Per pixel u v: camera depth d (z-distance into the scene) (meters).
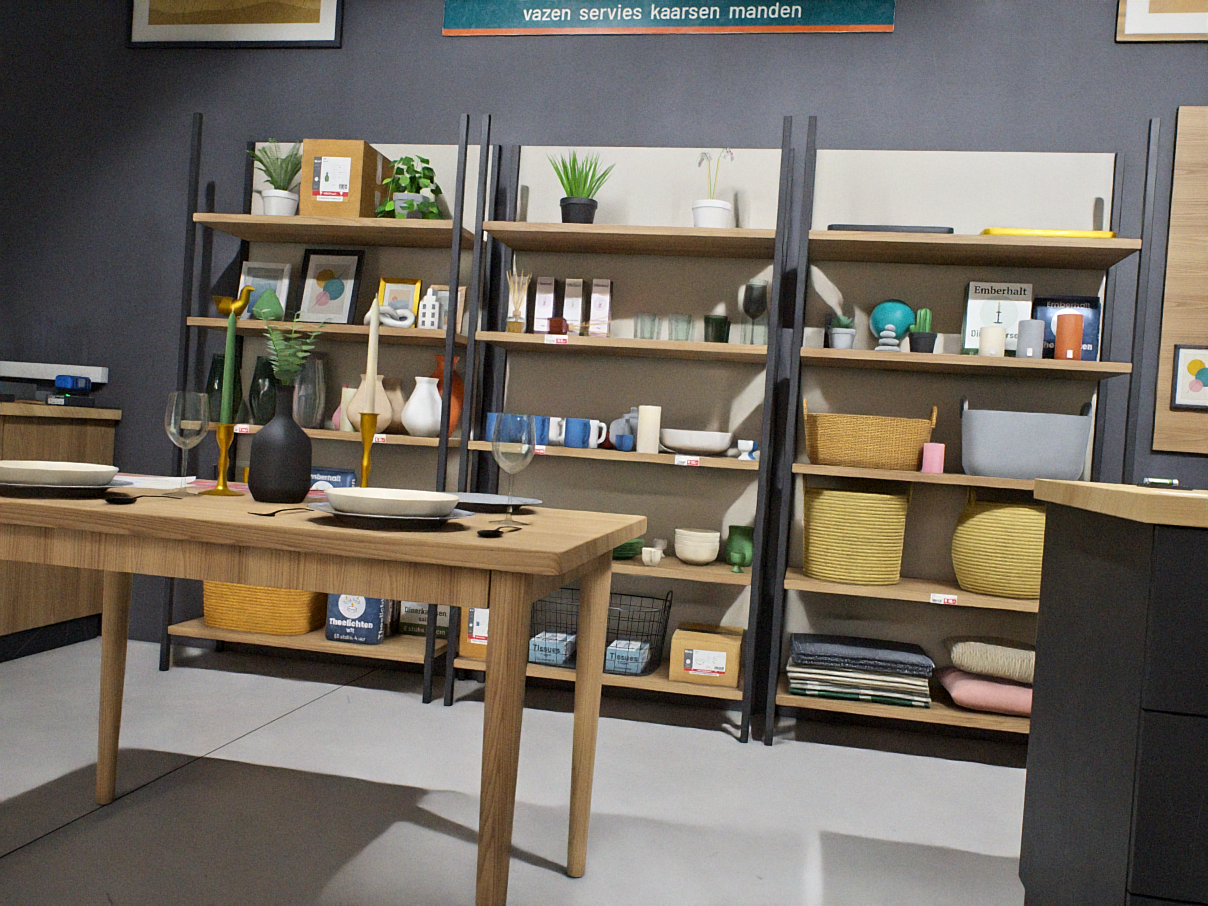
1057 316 3.213
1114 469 3.434
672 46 3.717
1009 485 3.135
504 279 3.812
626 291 3.744
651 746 3.191
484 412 3.858
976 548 3.214
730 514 3.674
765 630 3.659
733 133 3.675
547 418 3.484
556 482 3.797
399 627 3.918
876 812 2.740
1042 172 3.467
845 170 3.593
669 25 3.708
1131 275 3.422
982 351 3.236
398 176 3.913
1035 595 3.192
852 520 3.253
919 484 3.548
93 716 3.111
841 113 3.602
